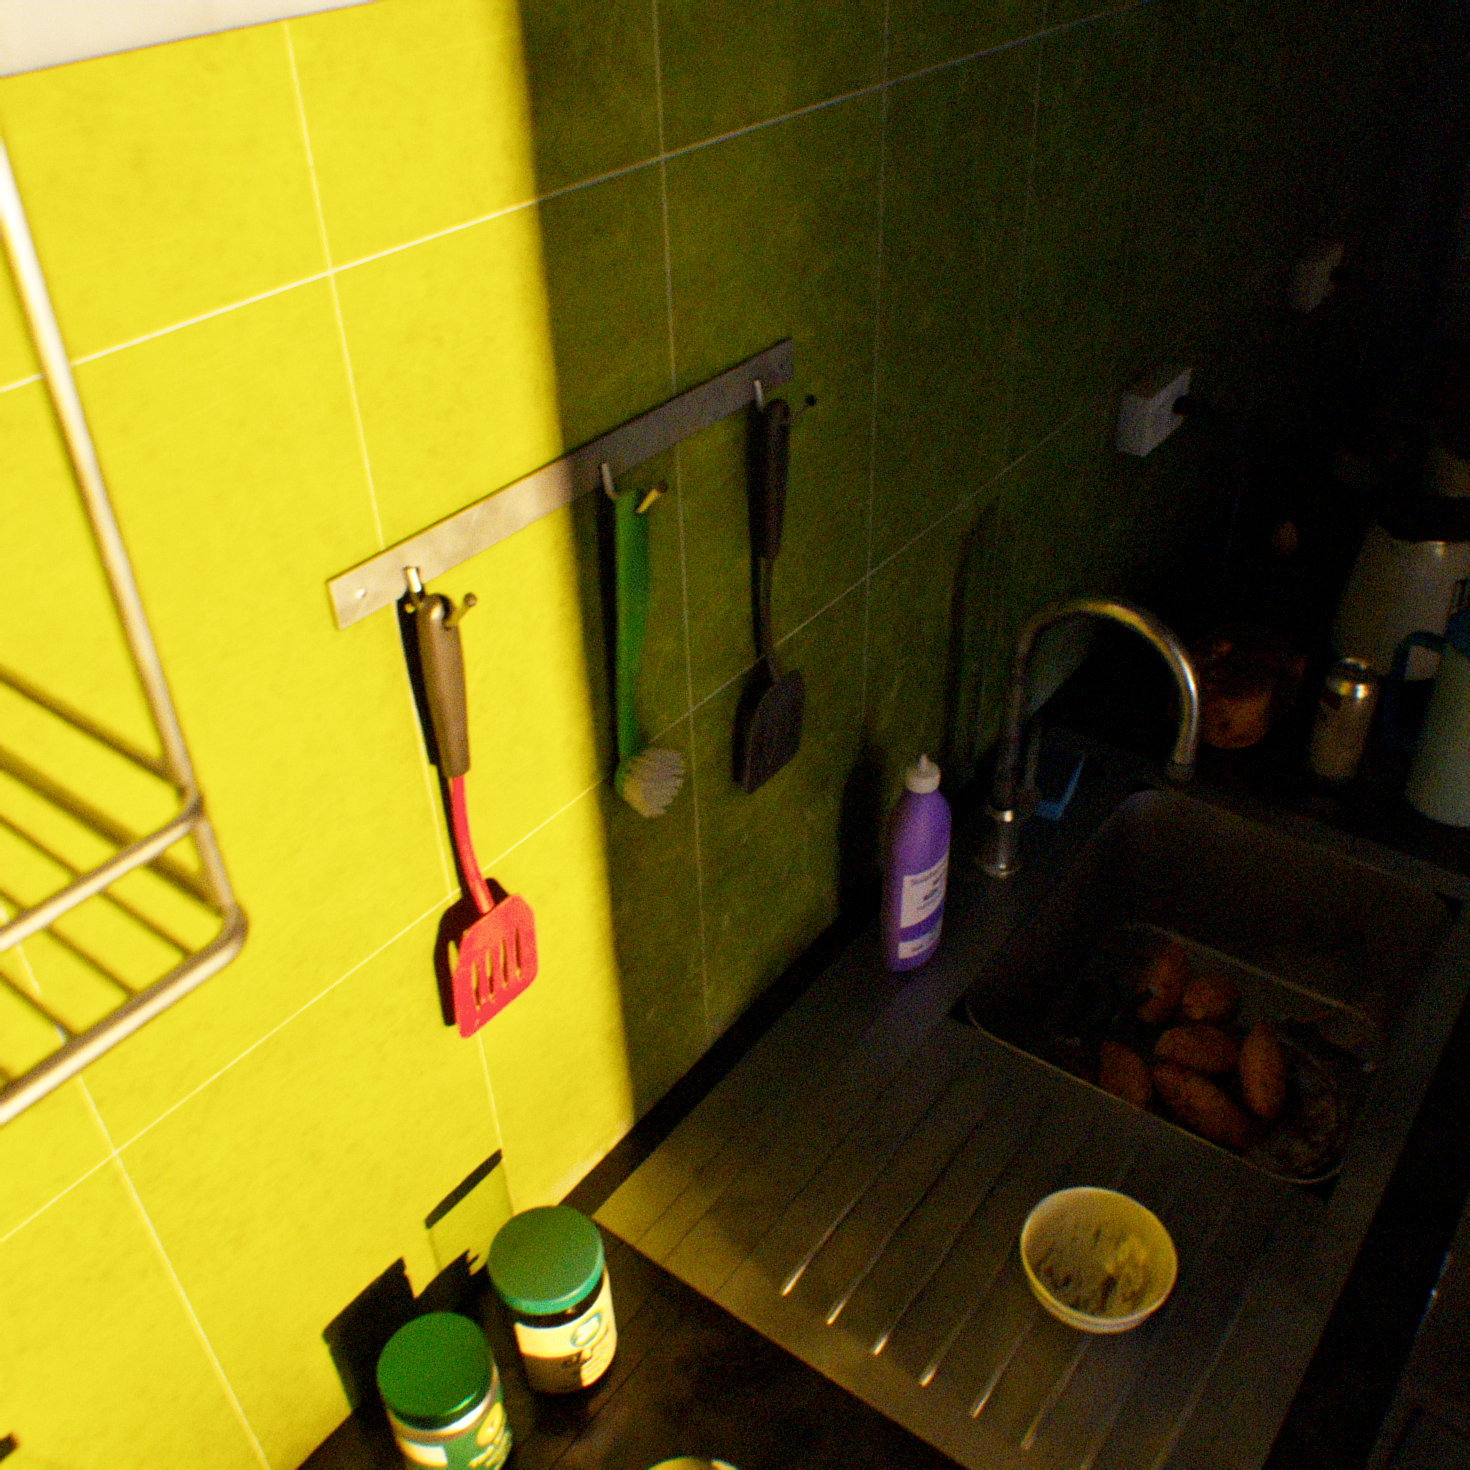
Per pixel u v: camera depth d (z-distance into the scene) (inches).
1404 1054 48.56
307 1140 33.49
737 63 32.76
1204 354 68.98
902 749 54.83
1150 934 64.32
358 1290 37.35
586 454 33.02
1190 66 55.19
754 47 33.05
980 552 54.46
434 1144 37.94
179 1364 32.39
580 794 37.93
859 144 38.07
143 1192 29.59
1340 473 84.10
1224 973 62.17
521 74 27.55
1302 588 75.15
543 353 30.87
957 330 46.54
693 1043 48.74
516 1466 37.78
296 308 25.20
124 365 22.83
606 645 36.56
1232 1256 42.32
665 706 39.87
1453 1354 72.62
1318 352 87.93
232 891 17.06
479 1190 40.62
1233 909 61.59
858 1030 50.29
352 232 25.61
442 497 29.88
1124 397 61.33
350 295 26.08
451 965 35.82
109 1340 30.21
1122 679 68.41
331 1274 36.11
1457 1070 48.03
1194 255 62.97
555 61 28.15
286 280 24.82
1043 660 64.76
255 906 29.49
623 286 32.25
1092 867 59.64
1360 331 95.81
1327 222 79.55
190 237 22.99
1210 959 62.90
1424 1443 68.62
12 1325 27.78
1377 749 63.26
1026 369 52.14
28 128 20.20
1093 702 66.87
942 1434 38.11
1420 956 56.17
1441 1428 69.20
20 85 19.88
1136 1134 46.19
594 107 29.50
